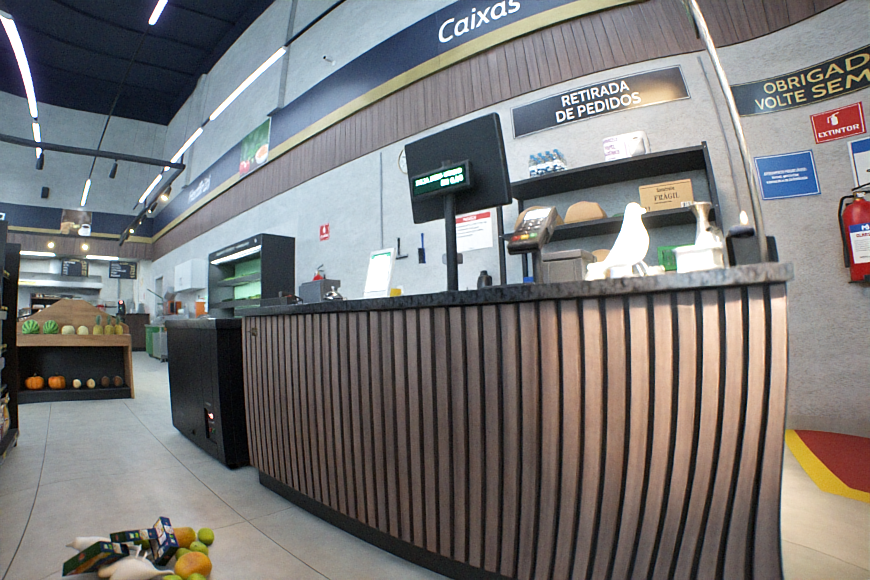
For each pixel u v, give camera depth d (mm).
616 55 2569
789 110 1753
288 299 1609
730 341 632
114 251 9774
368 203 4310
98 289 11659
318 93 5021
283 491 1701
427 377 1120
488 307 1003
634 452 745
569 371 858
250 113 6531
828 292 1635
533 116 3066
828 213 1636
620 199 2620
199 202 7779
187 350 2359
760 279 576
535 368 914
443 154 1195
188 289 7502
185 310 7703
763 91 1845
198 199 7853
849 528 924
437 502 1090
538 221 968
